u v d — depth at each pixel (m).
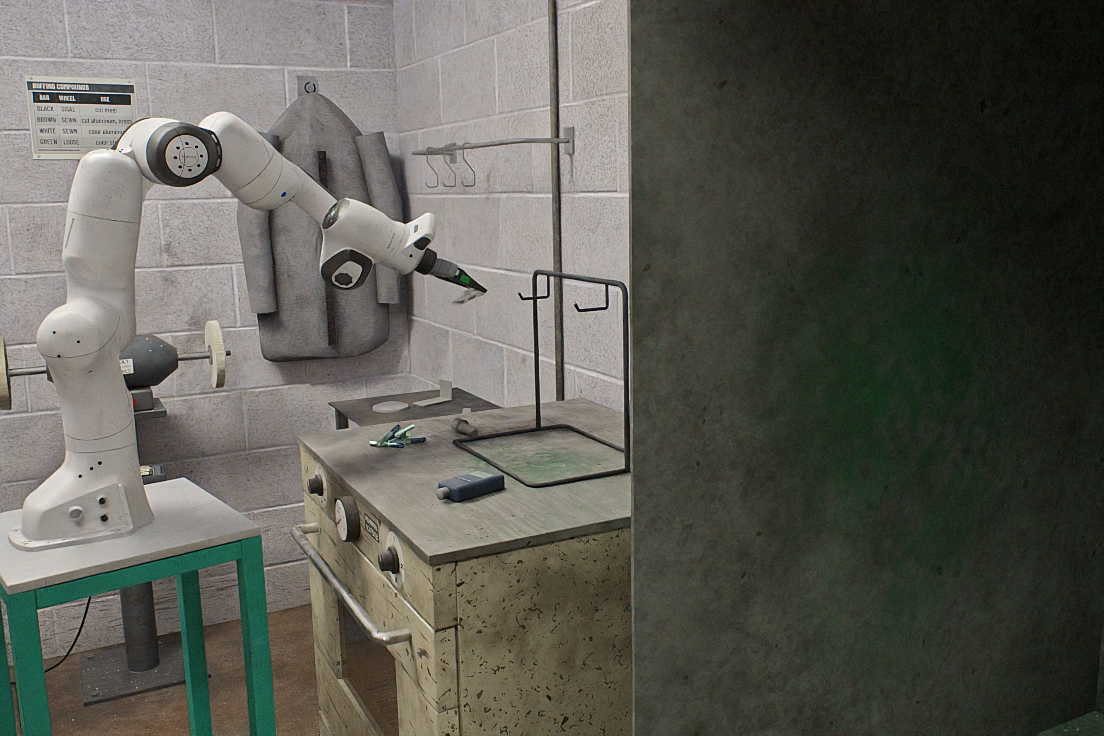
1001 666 0.945
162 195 3.005
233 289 3.143
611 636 1.488
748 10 0.703
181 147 1.571
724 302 0.731
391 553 1.467
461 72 2.788
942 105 0.803
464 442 1.911
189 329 3.098
